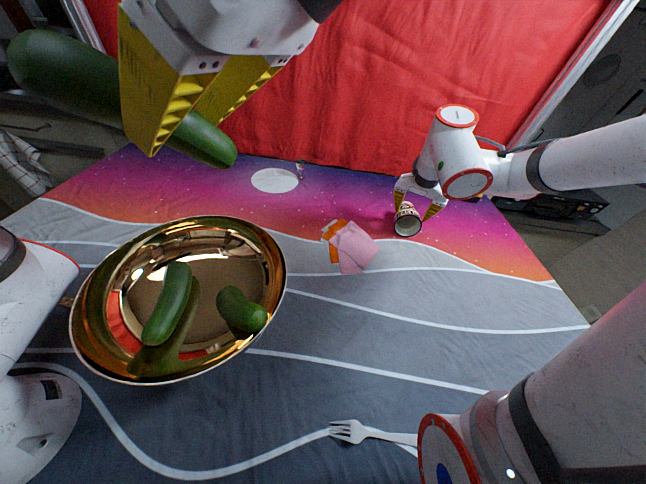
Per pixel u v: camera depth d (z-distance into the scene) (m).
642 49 1.142
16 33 1.232
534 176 0.330
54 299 0.314
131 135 0.162
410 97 0.781
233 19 0.091
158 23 0.091
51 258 0.314
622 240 1.185
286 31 0.129
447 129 0.413
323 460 0.331
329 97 0.792
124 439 0.319
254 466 0.318
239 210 0.700
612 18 0.571
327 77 0.753
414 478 0.330
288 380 0.398
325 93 0.787
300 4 0.117
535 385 0.172
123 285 0.369
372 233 0.707
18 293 0.270
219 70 0.126
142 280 0.393
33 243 0.305
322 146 0.921
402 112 0.817
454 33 0.654
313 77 0.757
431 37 0.662
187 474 0.303
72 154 1.103
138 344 0.327
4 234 0.268
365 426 0.366
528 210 1.203
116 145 1.056
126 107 0.138
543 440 0.152
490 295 0.594
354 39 0.676
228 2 0.087
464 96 0.764
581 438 0.135
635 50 1.147
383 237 0.700
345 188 0.872
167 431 0.331
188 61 0.099
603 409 0.126
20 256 0.270
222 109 0.211
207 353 0.335
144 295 0.384
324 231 0.679
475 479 0.189
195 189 0.745
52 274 0.311
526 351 0.495
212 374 0.389
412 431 0.370
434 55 0.692
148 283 0.397
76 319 0.288
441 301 0.560
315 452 0.337
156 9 0.090
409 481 0.327
